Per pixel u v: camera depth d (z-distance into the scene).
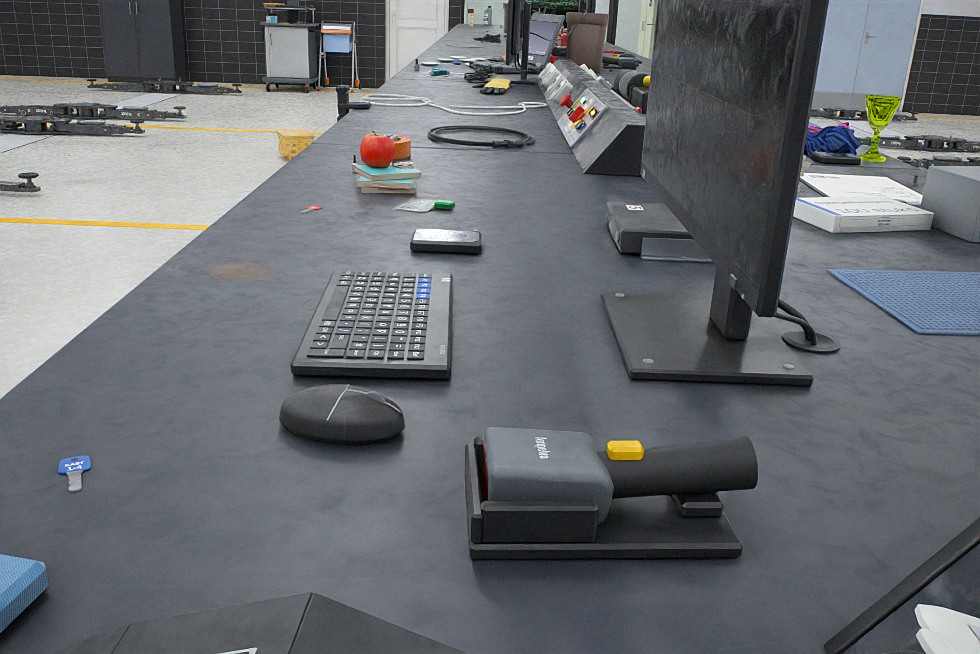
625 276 1.143
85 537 0.561
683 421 0.753
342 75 12.537
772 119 0.622
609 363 0.867
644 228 1.228
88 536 0.562
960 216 1.415
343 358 0.810
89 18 12.276
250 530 0.577
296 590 0.521
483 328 0.944
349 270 1.065
